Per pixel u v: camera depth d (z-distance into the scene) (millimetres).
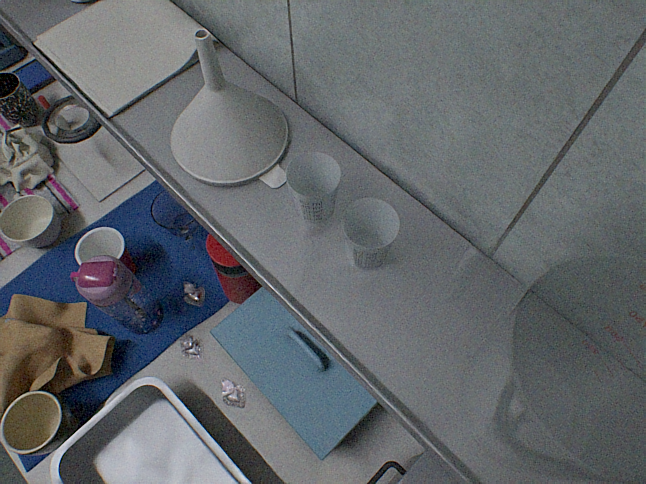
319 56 422
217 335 750
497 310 407
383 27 340
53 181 974
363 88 405
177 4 568
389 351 392
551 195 327
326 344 385
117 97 501
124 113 500
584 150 284
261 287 787
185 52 523
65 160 994
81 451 723
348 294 413
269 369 727
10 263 900
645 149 256
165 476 741
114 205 954
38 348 752
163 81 517
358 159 474
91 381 802
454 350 392
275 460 753
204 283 880
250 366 729
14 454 757
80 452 722
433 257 428
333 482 739
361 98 417
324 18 383
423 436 350
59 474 678
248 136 442
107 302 689
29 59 1126
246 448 760
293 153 477
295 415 698
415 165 423
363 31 359
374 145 451
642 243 297
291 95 508
